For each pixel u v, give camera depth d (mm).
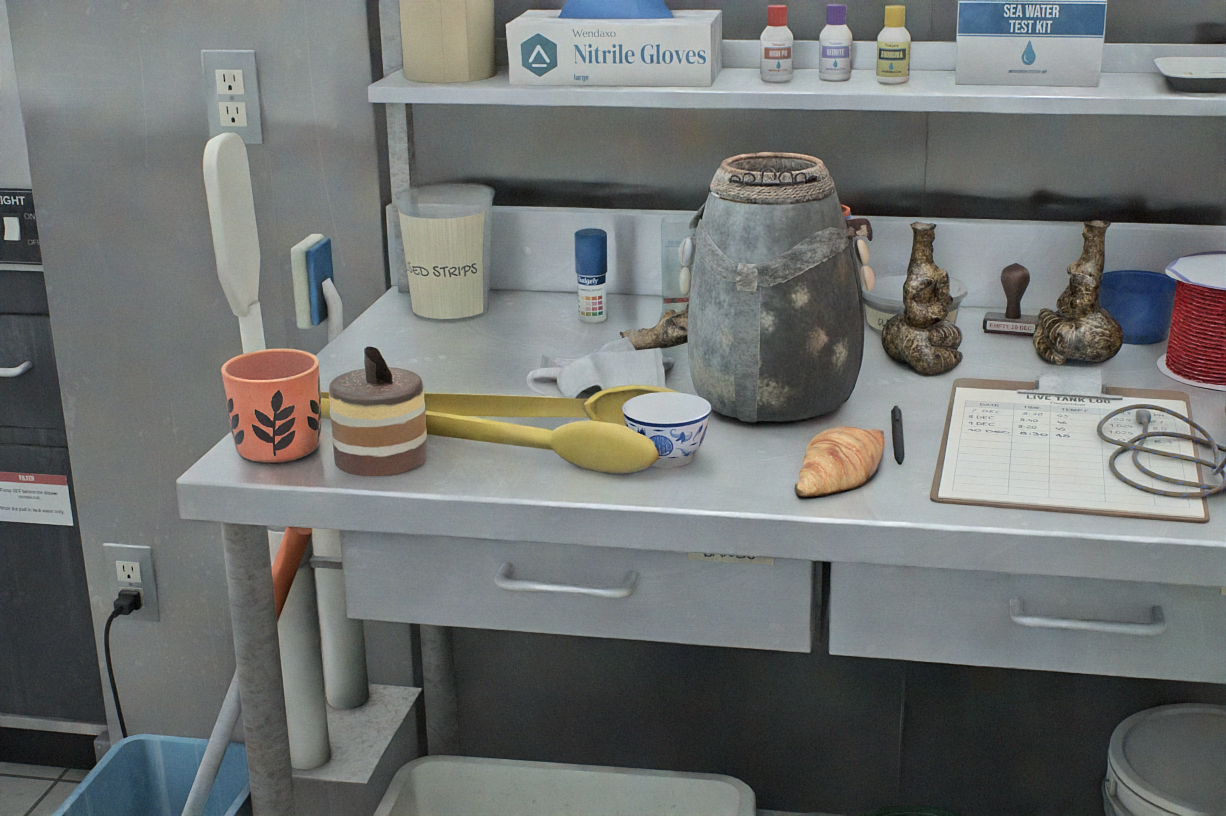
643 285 2047
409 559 1621
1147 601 1494
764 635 1577
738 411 1627
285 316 2198
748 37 2003
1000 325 1882
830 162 2035
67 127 2165
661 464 1545
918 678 2248
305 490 1521
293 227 2153
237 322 2214
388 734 2082
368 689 2185
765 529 1448
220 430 2274
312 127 2103
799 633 1569
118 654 2431
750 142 2046
